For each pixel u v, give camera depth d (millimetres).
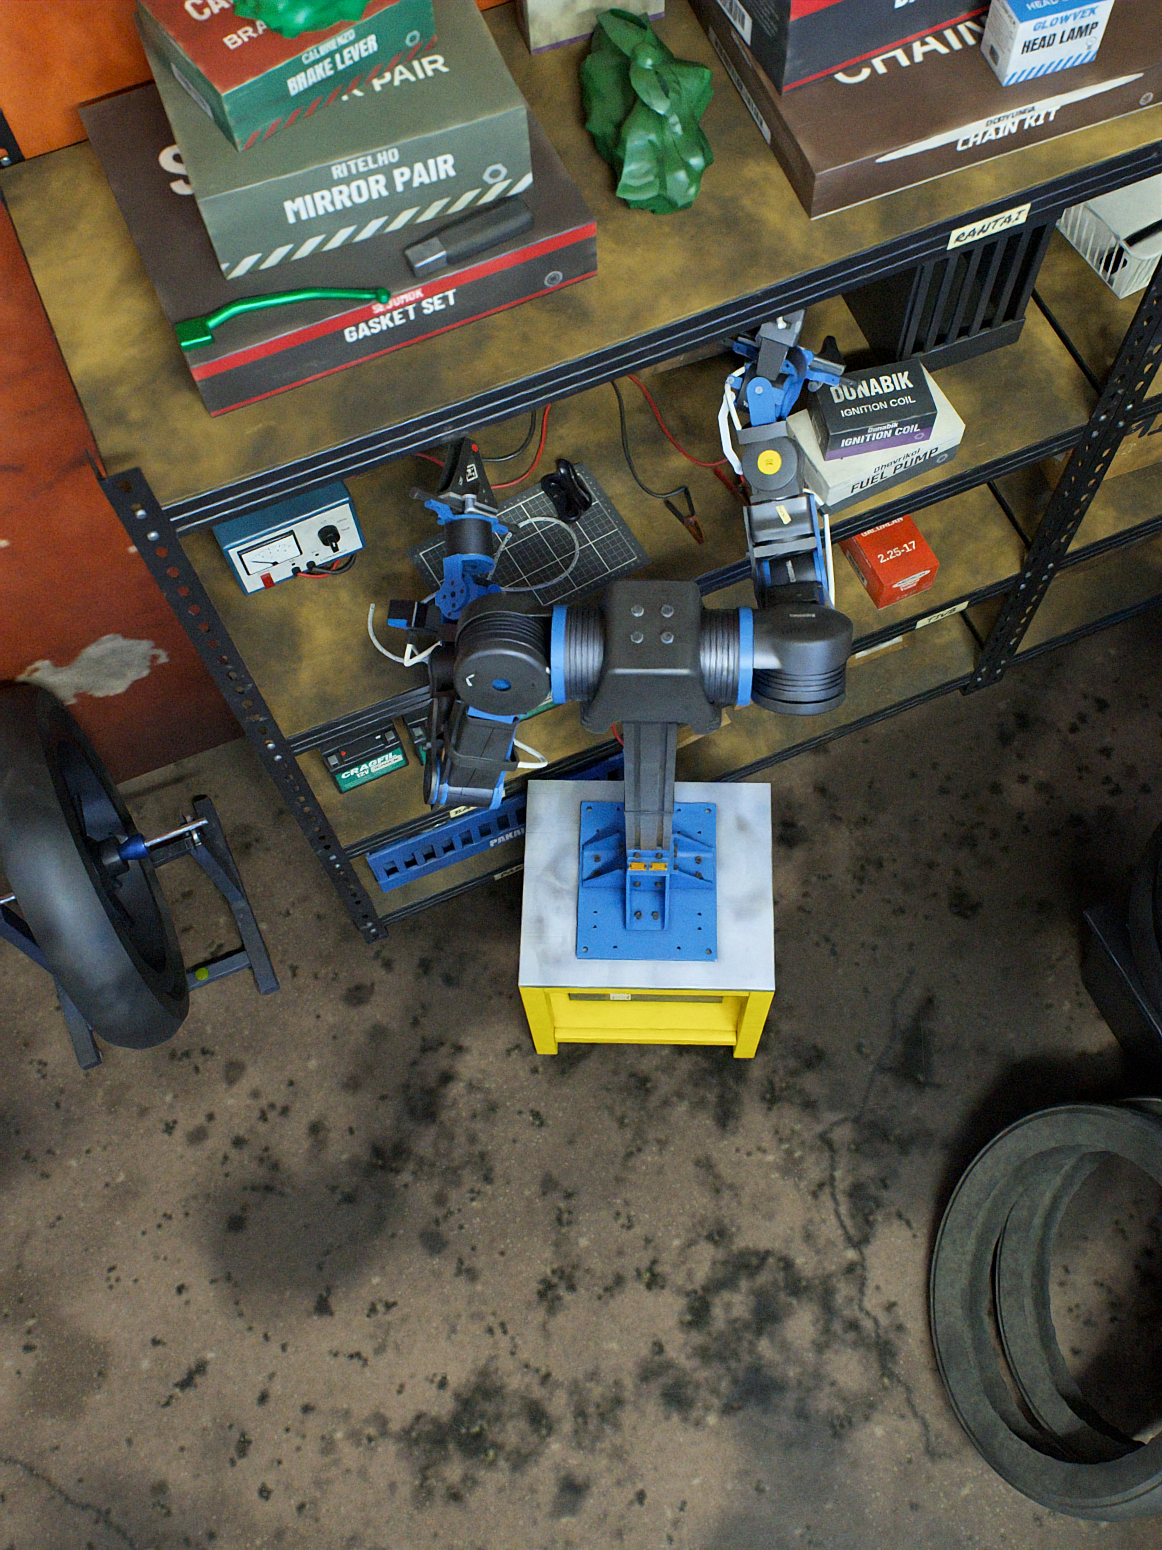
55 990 2678
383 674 1958
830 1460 2374
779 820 2781
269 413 1476
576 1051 2622
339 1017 2651
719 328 1553
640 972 2189
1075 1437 2233
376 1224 2518
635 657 1529
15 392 1893
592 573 2008
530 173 1462
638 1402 2409
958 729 2846
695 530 2035
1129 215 2220
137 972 2186
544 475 2072
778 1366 2426
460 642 1589
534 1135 2568
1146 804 2783
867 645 2456
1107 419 2101
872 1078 2598
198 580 1555
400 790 2328
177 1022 2344
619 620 1545
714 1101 2586
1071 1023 2630
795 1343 2439
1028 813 2779
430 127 1381
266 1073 2616
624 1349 2439
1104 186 1618
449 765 1700
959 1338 2361
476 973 2678
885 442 1975
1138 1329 2441
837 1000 2650
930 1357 2429
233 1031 2645
